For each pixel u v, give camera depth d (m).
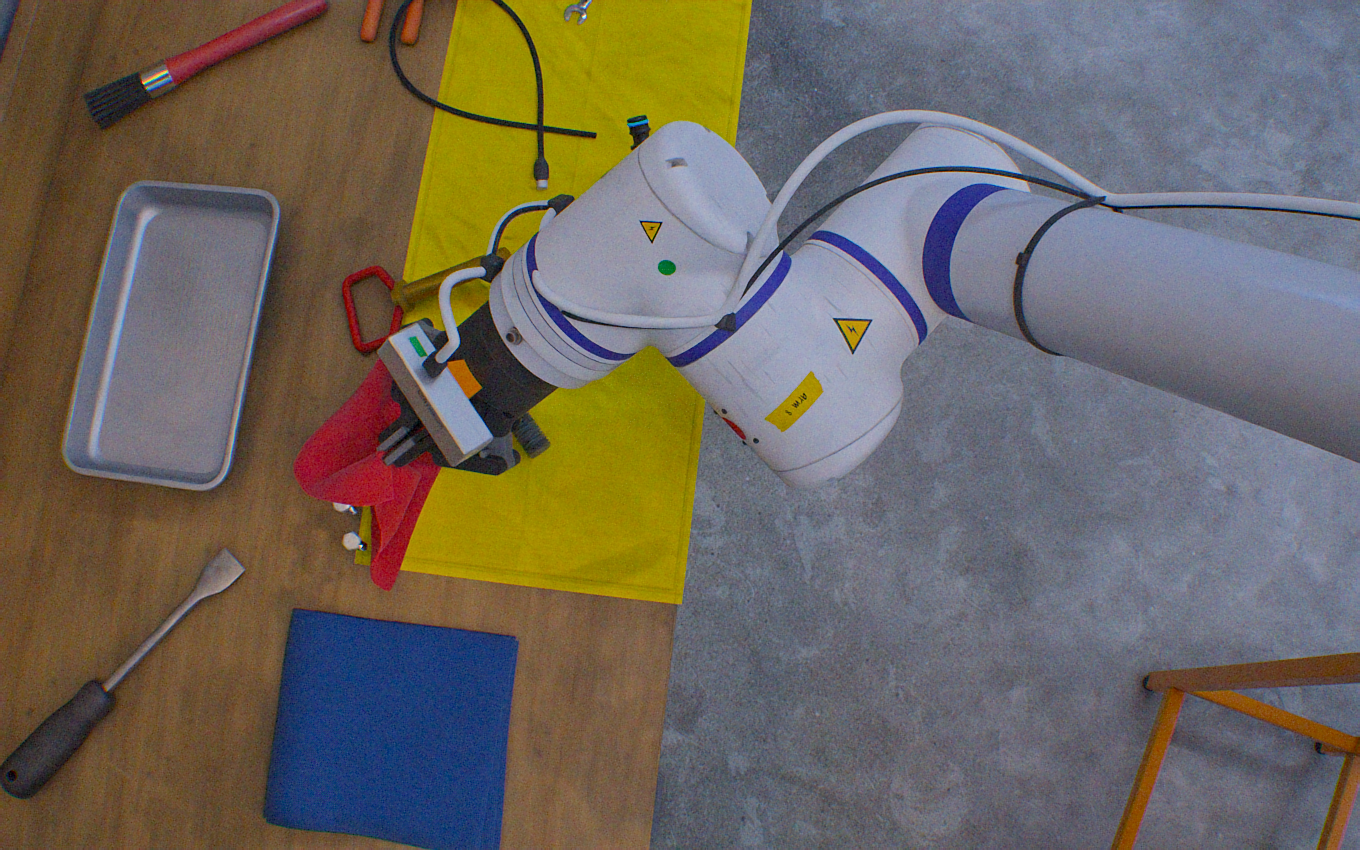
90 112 1.007
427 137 1.030
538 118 1.023
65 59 1.011
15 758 0.879
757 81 2.029
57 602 0.938
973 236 0.727
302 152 1.027
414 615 0.939
